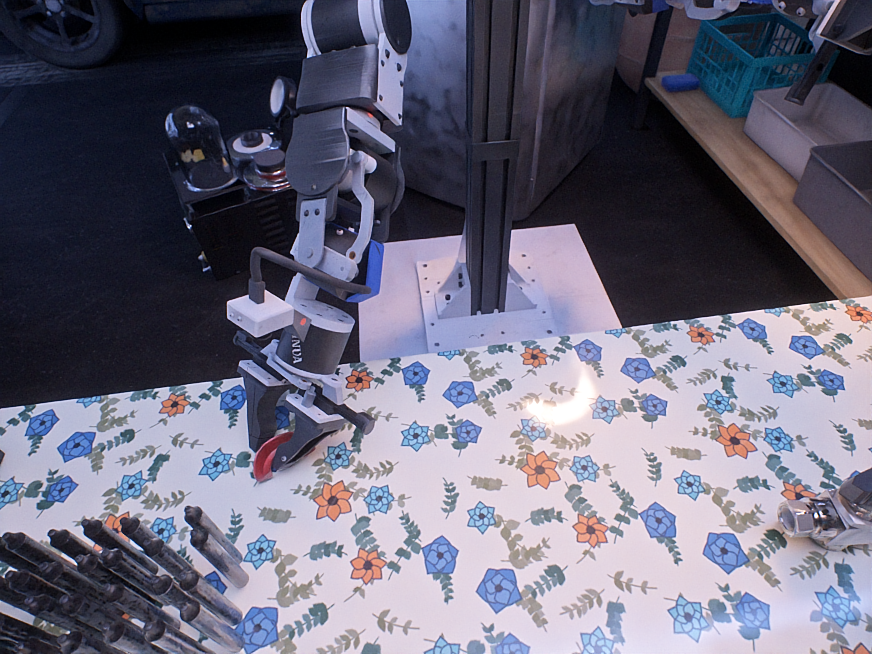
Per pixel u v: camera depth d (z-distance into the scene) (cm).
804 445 51.3
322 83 45.2
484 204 76.8
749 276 166.3
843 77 209.8
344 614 42.5
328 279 40.2
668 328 61.4
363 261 46.2
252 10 274.4
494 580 43.9
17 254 182.3
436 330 90.9
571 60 158.6
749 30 210.6
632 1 60.1
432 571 44.5
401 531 46.8
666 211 189.0
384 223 49.8
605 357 58.9
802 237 144.7
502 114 66.2
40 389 144.4
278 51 290.3
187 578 34.8
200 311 162.3
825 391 55.2
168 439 53.4
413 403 55.5
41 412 56.0
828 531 41.6
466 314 92.4
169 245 183.4
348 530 47.0
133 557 41.8
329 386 46.9
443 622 42.0
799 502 42.9
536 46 139.8
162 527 47.6
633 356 58.9
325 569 44.9
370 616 42.4
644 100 217.0
